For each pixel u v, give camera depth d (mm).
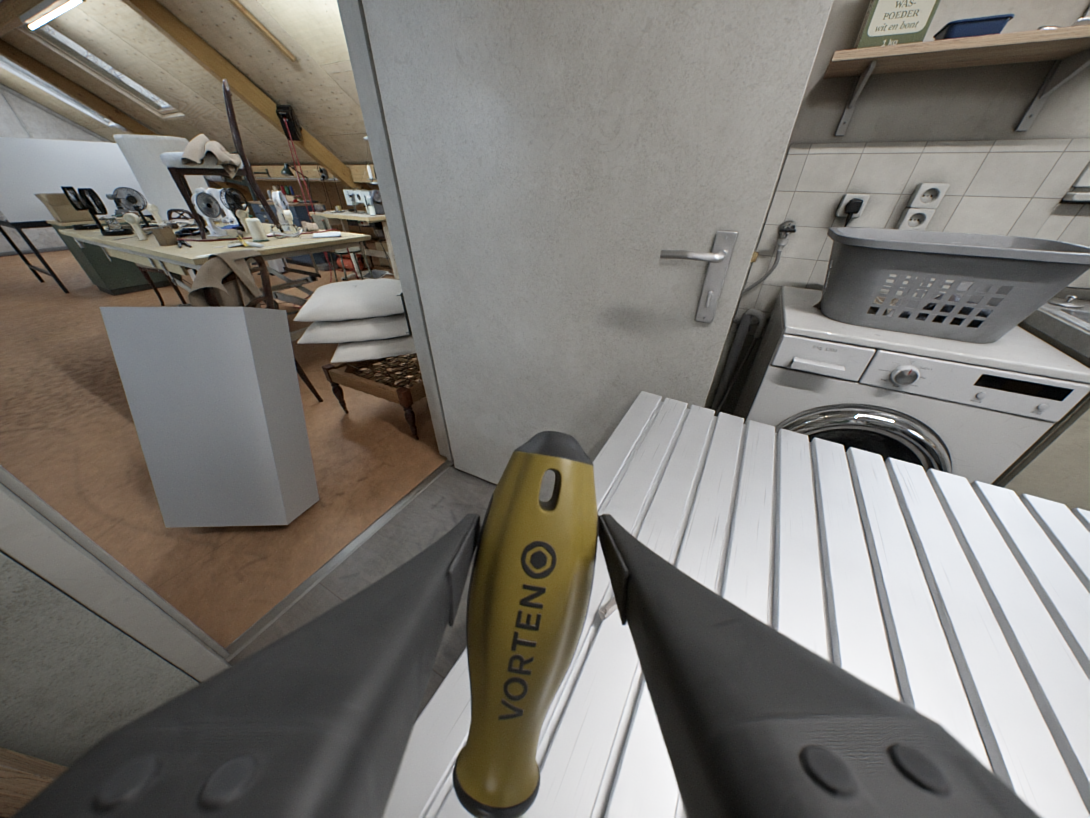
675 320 855
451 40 766
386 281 1767
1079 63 802
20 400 2131
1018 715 286
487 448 1469
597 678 305
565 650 95
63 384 2299
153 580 1199
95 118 5595
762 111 607
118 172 4096
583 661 326
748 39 573
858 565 398
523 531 95
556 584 92
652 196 745
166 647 816
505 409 1295
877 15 883
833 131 1113
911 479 514
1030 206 996
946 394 861
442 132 878
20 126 5584
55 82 4533
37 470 1633
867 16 900
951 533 435
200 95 4073
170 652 826
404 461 1717
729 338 1571
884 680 306
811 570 392
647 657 66
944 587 377
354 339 1609
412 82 849
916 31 871
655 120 679
